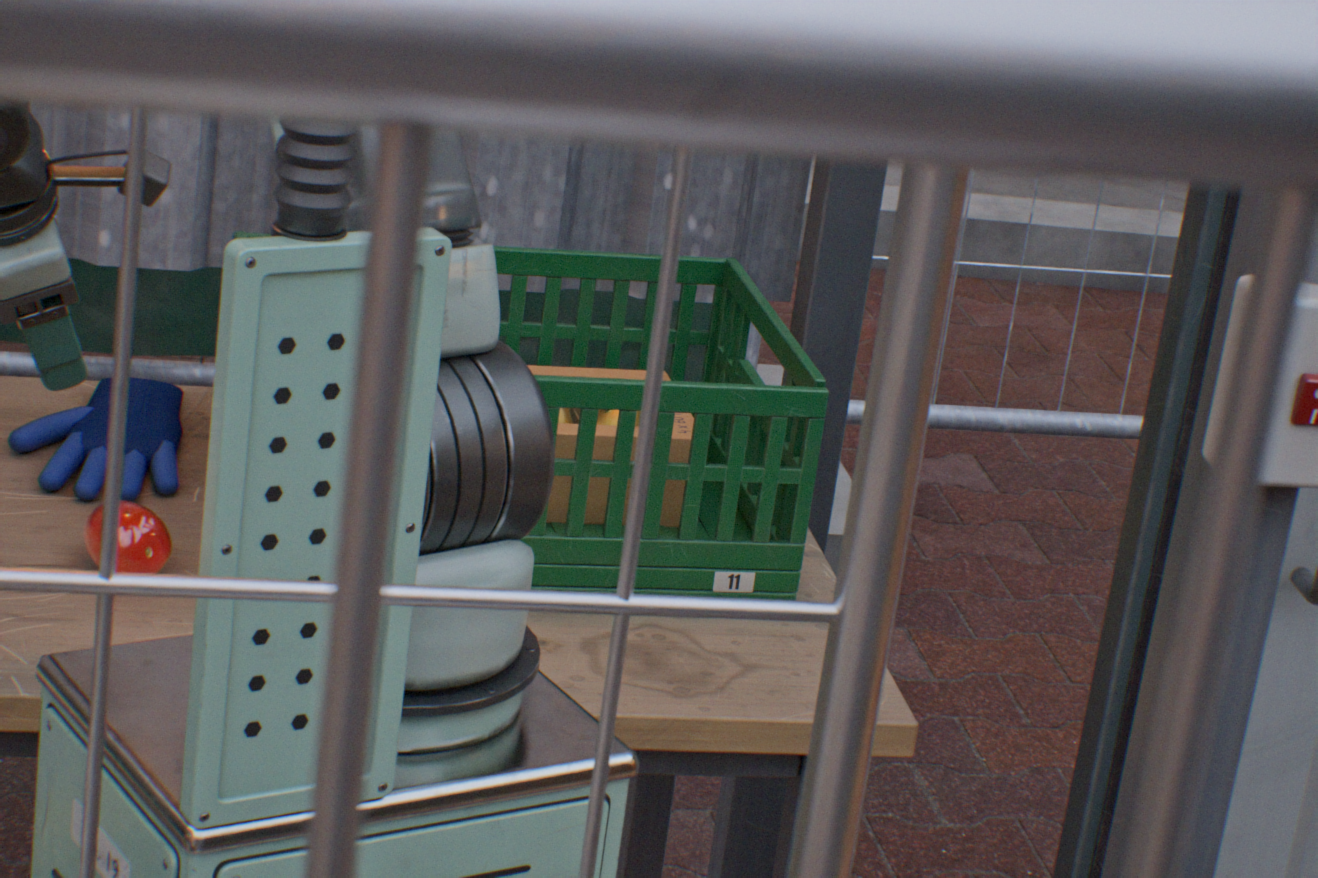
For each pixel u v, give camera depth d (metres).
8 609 2.040
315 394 1.399
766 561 2.191
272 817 1.477
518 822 1.559
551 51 0.271
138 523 2.086
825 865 1.106
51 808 1.612
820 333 2.545
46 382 1.905
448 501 1.522
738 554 2.184
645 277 2.403
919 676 4.164
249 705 1.444
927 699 4.100
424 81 0.271
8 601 2.052
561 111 0.276
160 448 2.299
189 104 0.273
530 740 1.585
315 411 1.402
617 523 2.155
